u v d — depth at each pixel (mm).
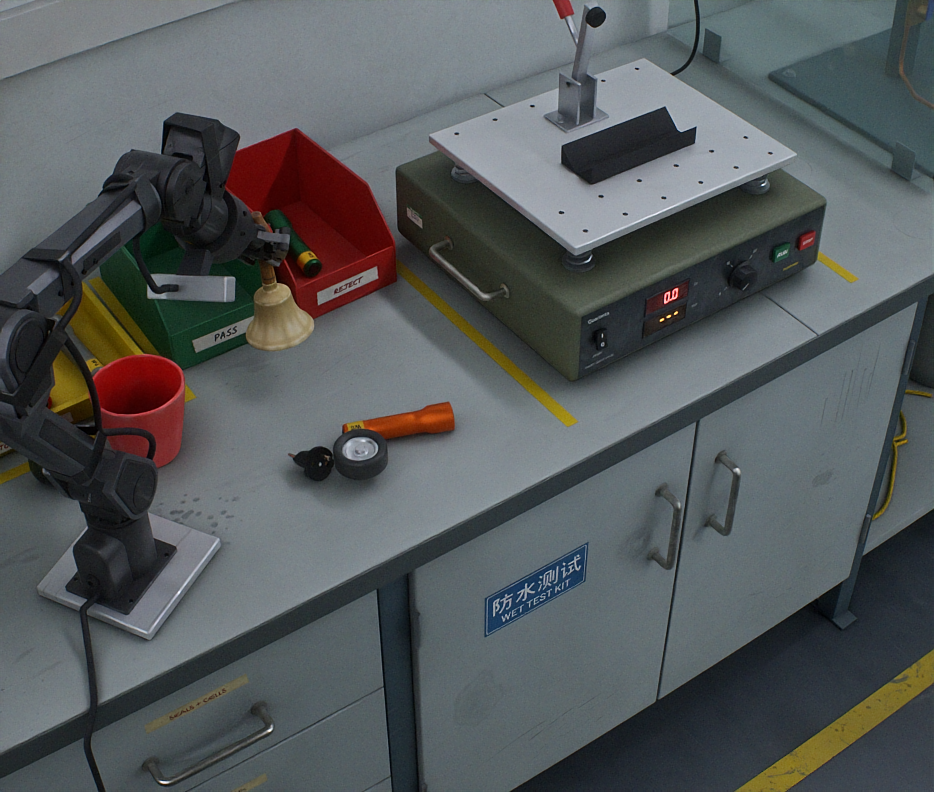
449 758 1910
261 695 1597
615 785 2227
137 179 1306
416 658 1736
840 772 2234
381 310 1835
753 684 2372
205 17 1899
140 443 1578
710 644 2191
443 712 1834
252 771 1669
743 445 1912
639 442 1679
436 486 1600
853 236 1957
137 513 1402
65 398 1705
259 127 2056
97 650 1424
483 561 1697
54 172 1891
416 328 1807
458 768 1940
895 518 2449
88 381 1262
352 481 1606
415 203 1853
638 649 2056
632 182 1734
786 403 1921
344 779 1797
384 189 2042
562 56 2335
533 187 1725
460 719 1870
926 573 2550
